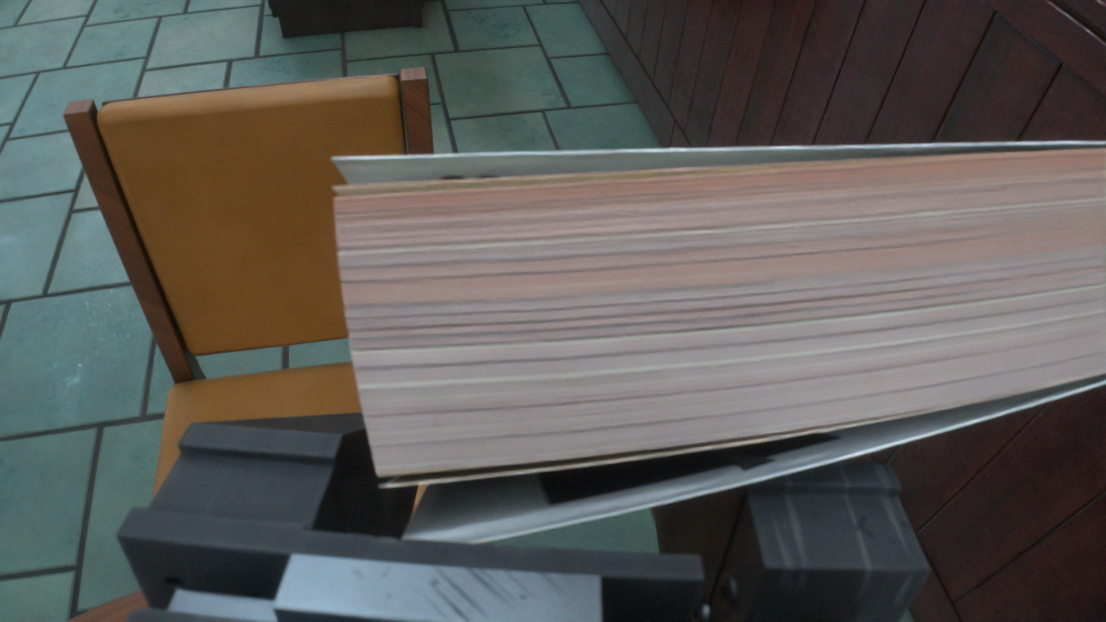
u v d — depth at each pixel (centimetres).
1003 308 10.7
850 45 126.9
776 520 10.3
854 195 10.7
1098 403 86.3
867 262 10.6
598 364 10.2
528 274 10.3
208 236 89.3
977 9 96.6
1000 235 10.8
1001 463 104.8
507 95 241.7
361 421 14.0
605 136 228.7
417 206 10.2
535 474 14.2
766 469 10.6
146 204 84.5
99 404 153.2
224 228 89.1
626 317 10.3
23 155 210.5
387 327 10.0
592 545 138.9
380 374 9.9
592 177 10.6
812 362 10.4
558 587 8.8
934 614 123.9
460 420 10.0
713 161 11.2
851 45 126.7
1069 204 11.0
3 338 163.4
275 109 80.4
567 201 10.4
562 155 10.5
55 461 143.1
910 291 10.6
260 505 10.0
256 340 102.2
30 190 199.6
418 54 258.0
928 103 110.0
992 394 10.6
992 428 106.0
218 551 9.0
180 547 9.0
